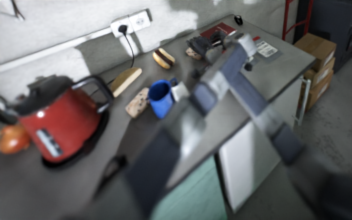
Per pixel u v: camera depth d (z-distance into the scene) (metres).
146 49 0.826
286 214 0.779
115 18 0.700
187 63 0.704
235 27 0.914
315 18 1.423
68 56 0.649
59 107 0.393
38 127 0.371
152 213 0.192
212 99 0.367
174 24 0.869
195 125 0.315
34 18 0.559
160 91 0.545
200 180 0.488
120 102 0.573
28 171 0.422
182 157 0.290
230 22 0.975
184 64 0.701
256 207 0.812
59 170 0.407
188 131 0.304
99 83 0.467
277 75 0.575
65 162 0.414
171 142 0.290
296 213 0.777
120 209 0.176
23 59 0.562
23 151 0.471
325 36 1.395
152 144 0.263
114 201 0.178
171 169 0.250
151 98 0.503
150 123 0.488
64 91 0.409
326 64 1.120
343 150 0.959
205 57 0.582
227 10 1.053
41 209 0.352
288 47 0.698
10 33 0.538
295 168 0.315
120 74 0.671
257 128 0.595
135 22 0.707
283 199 0.823
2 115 0.594
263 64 0.632
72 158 0.421
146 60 0.767
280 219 0.768
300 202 0.805
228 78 0.397
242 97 0.413
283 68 0.599
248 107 0.397
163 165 0.246
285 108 0.695
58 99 0.393
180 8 0.859
